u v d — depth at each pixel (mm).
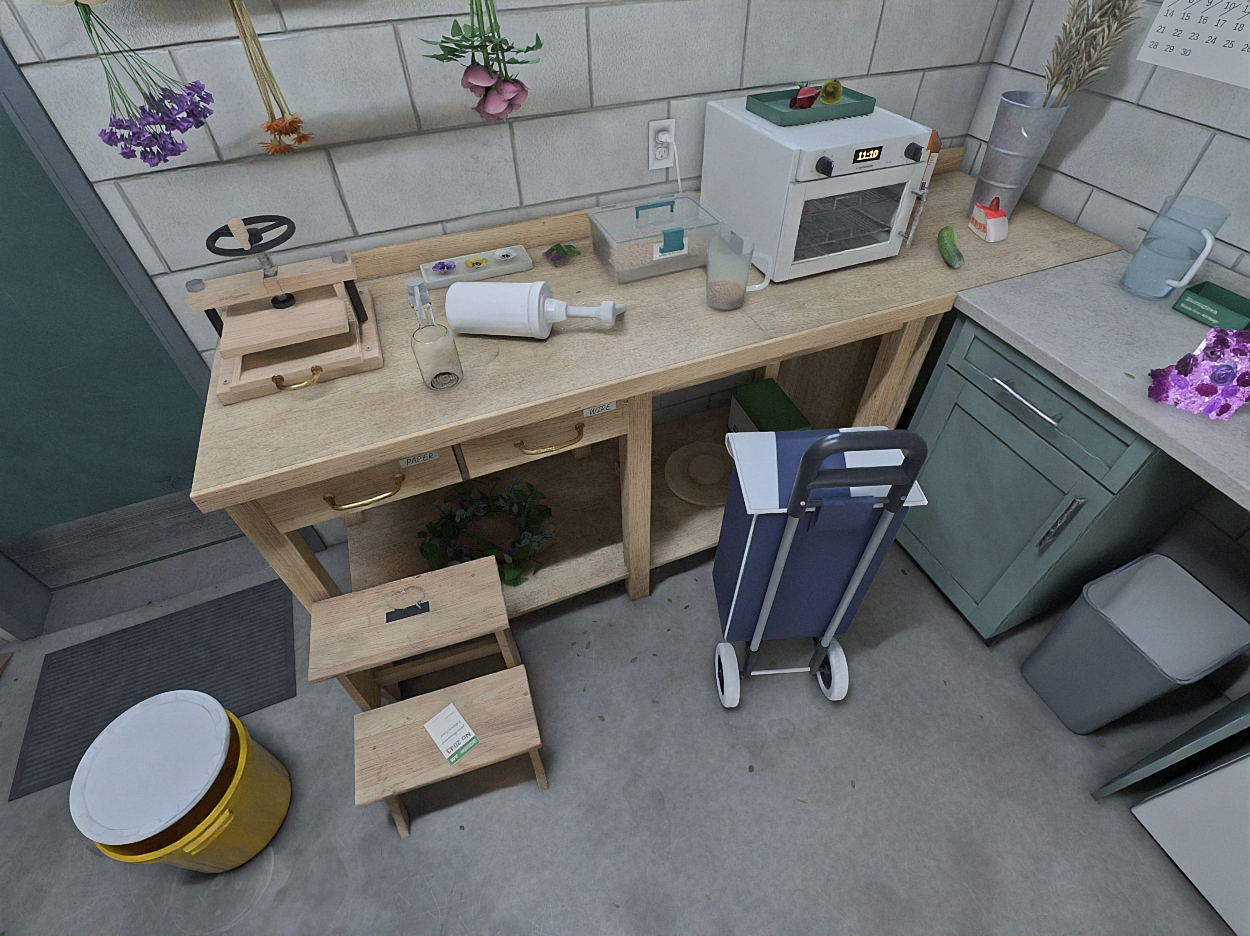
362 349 1148
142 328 1422
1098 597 1465
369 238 1353
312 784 1441
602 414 1185
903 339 1432
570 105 1326
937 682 1606
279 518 1048
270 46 1056
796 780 1439
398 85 1175
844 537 1150
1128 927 1212
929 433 1565
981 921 1231
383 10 1085
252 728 1537
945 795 1407
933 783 1427
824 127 1240
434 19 1124
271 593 1823
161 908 1257
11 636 1696
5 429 1447
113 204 1119
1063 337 1204
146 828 1102
